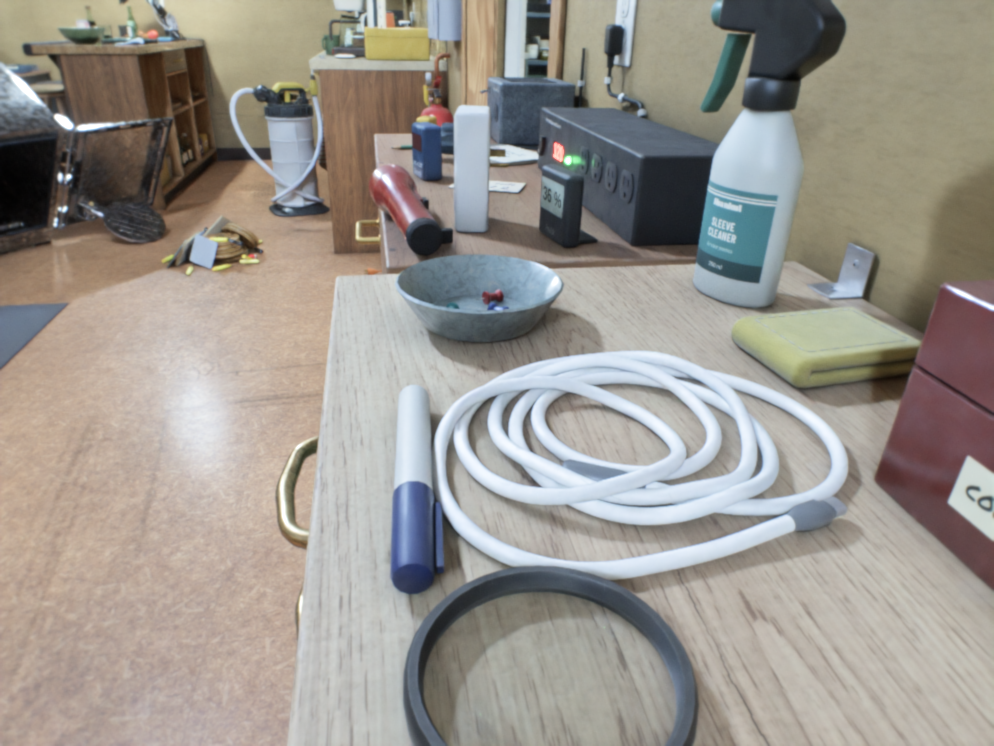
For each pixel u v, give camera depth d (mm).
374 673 203
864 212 503
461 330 404
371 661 207
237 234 3267
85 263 3159
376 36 2971
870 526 270
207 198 4359
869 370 377
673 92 809
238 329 2525
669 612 228
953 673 207
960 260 421
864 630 222
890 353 376
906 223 463
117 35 5017
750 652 213
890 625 224
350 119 3098
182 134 4830
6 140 2816
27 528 1514
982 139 400
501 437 306
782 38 412
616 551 254
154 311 2660
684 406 353
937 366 257
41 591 1349
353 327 433
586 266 607
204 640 1256
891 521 273
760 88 429
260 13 5119
